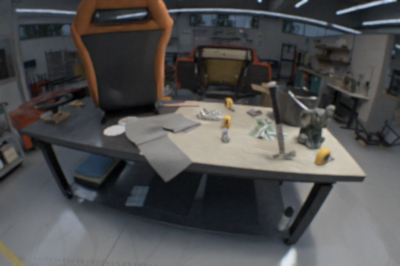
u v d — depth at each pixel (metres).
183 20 7.555
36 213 1.121
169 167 0.767
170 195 1.367
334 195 1.481
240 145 0.897
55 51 5.575
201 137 0.963
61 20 5.729
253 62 3.188
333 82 3.548
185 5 7.202
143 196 1.318
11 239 0.815
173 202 1.301
